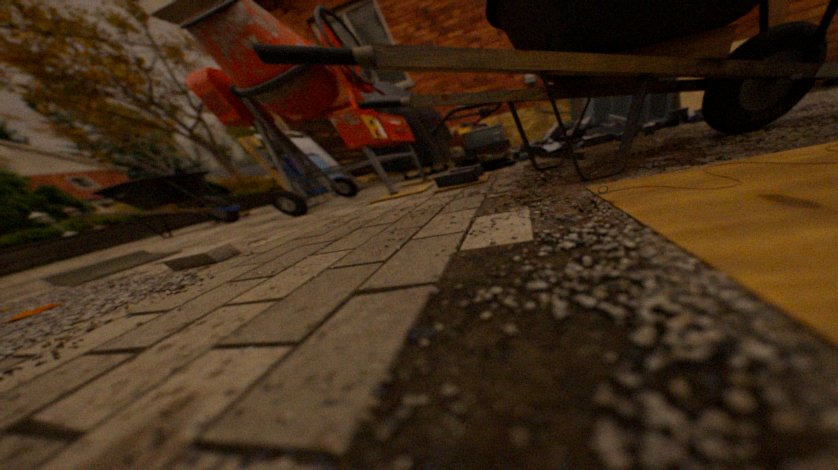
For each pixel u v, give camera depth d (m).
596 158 1.153
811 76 0.803
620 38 0.595
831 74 0.810
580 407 0.165
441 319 0.286
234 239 1.323
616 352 0.197
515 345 0.226
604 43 0.605
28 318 0.670
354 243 0.686
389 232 0.710
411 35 3.300
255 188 6.166
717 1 0.558
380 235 0.700
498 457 0.149
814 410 0.134
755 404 0.145
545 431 0.156
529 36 0.680
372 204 1.433
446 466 0.150
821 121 0.819
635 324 0.219
